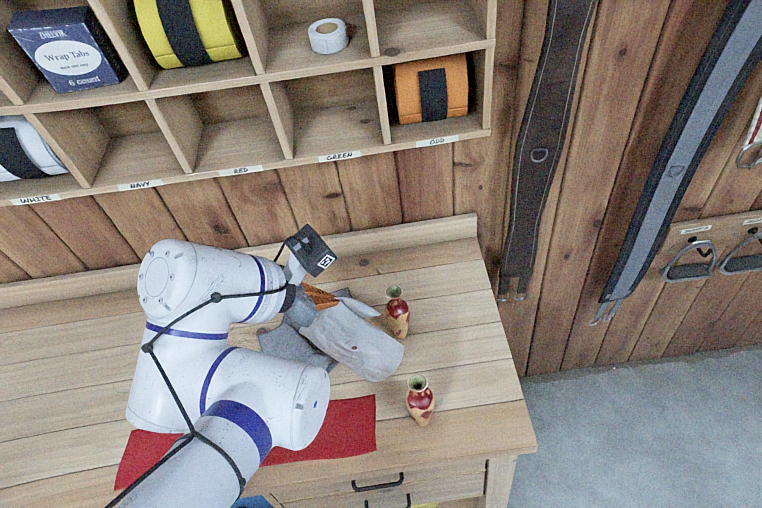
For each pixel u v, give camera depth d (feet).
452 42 2.579
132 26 2.514
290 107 3.152
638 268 4.687
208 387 2.026
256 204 3.847
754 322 6.079
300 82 3.117
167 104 2.766
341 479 3.246
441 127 3.020
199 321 2.123
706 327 6.055
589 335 5.908
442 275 4.071
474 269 4.078
